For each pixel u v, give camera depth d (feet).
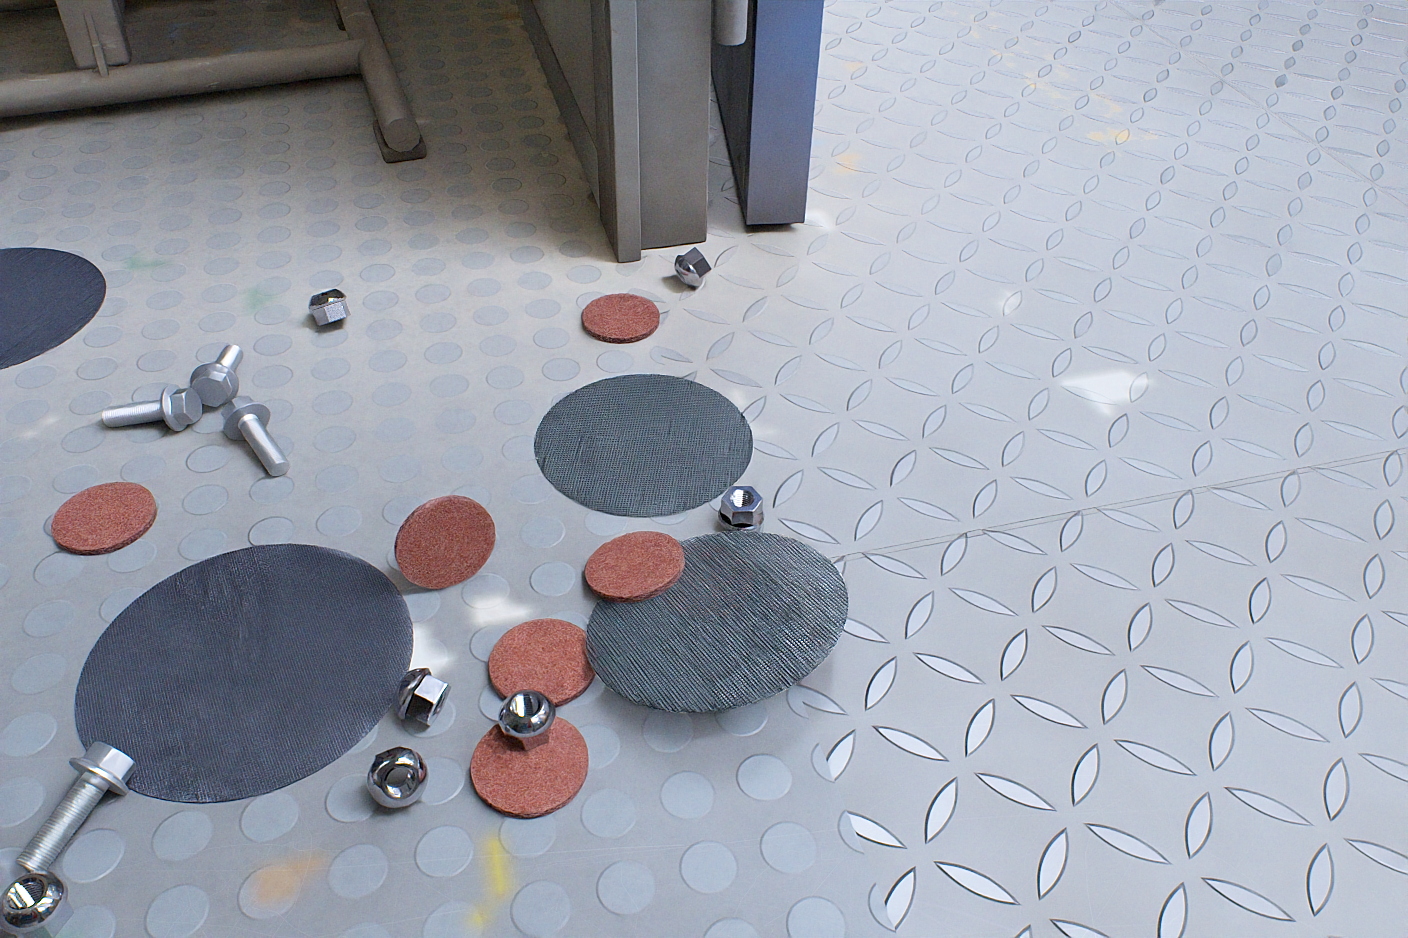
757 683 1.624
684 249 2.666
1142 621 1.851
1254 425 2.229
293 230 2.693
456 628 1.810
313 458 2.101
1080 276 2.616
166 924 1.444
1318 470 2.134
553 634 1.784
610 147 2.458
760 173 2.617
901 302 2.521
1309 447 2.183
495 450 2.128
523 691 1.624
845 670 1.765
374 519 1.987
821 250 2.676
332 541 1.946
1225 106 3.309
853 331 2.436
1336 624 1.855
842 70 3.441
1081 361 2.373
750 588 1.797
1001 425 2.213
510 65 3.417
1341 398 2.298
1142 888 1.508
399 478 2.066
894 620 1.842
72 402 2.206
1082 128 3.183
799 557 1.941
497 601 1.854
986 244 2.711
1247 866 1.535
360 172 2.909
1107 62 3.527
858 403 2.254
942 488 2.076
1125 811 1.593
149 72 3.060
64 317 2.407
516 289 2.528
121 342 2.352
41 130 3.043
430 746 1.647
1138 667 1.781
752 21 2.434
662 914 1.468
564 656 1.755
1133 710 1.720
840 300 2.522
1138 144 3.117
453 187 2.861
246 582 1.871
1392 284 2.618
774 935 1.450
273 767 1.614
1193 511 2.045
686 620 1.763
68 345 2.341
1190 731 1.694
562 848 1.533
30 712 1.676
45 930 1.412
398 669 1.746
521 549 1.941
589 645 1.755
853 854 1.536
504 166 2.948
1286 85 3.427
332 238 2.670
